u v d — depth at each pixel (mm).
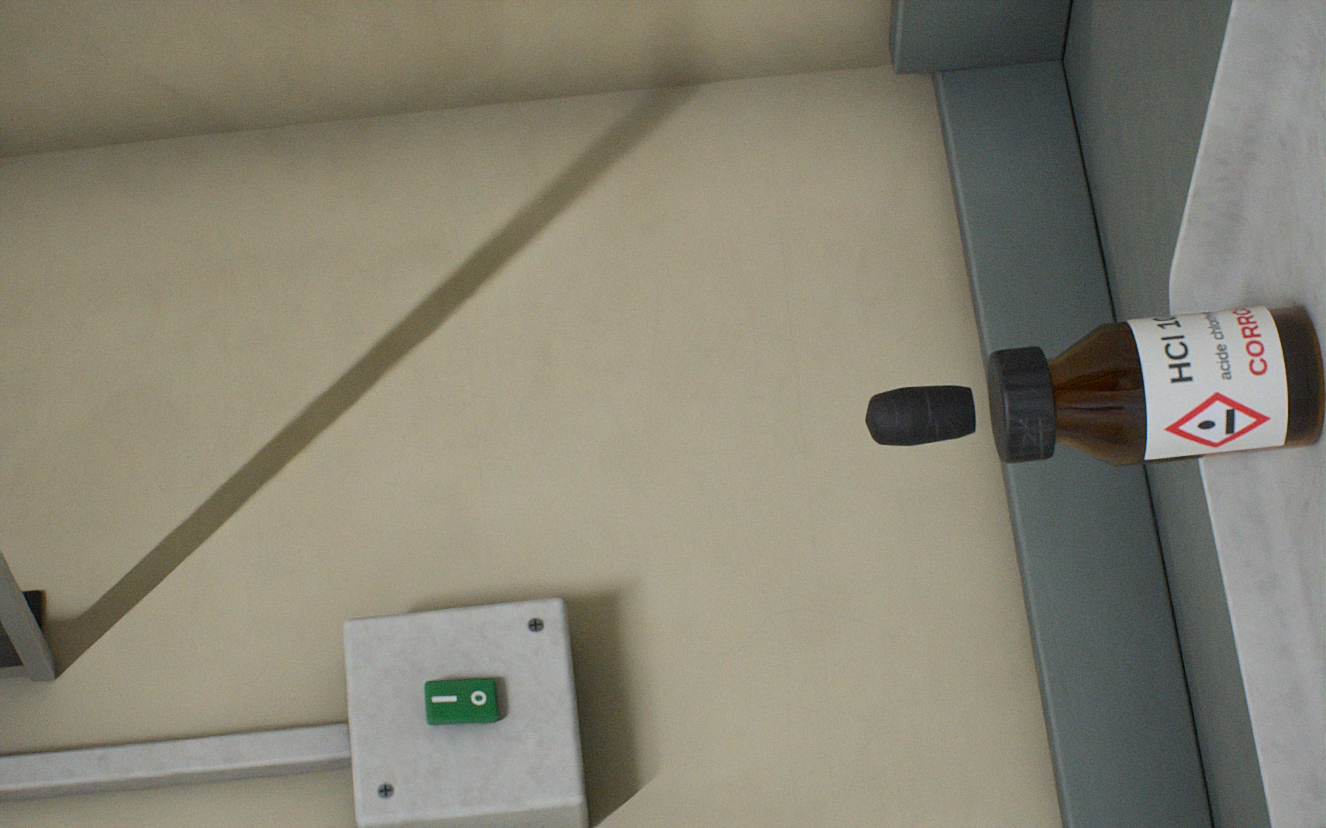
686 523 1006
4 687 985
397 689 949
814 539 1002
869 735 970
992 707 974
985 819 956
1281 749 758
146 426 1027
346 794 965
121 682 985
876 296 1044
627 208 1062
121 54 1032
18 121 1060
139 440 1025
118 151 1078
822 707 975
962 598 991
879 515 1006
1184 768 945
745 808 960
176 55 1036
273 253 1057
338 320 1044
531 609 960
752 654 984
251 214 1065
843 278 1047
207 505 1013
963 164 1048
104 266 1057
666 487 1012
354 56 1048
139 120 1068
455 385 1032
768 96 1082
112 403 1032
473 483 1015
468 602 995
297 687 982
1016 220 1038
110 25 1016
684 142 1074
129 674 986
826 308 1042
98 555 1006
